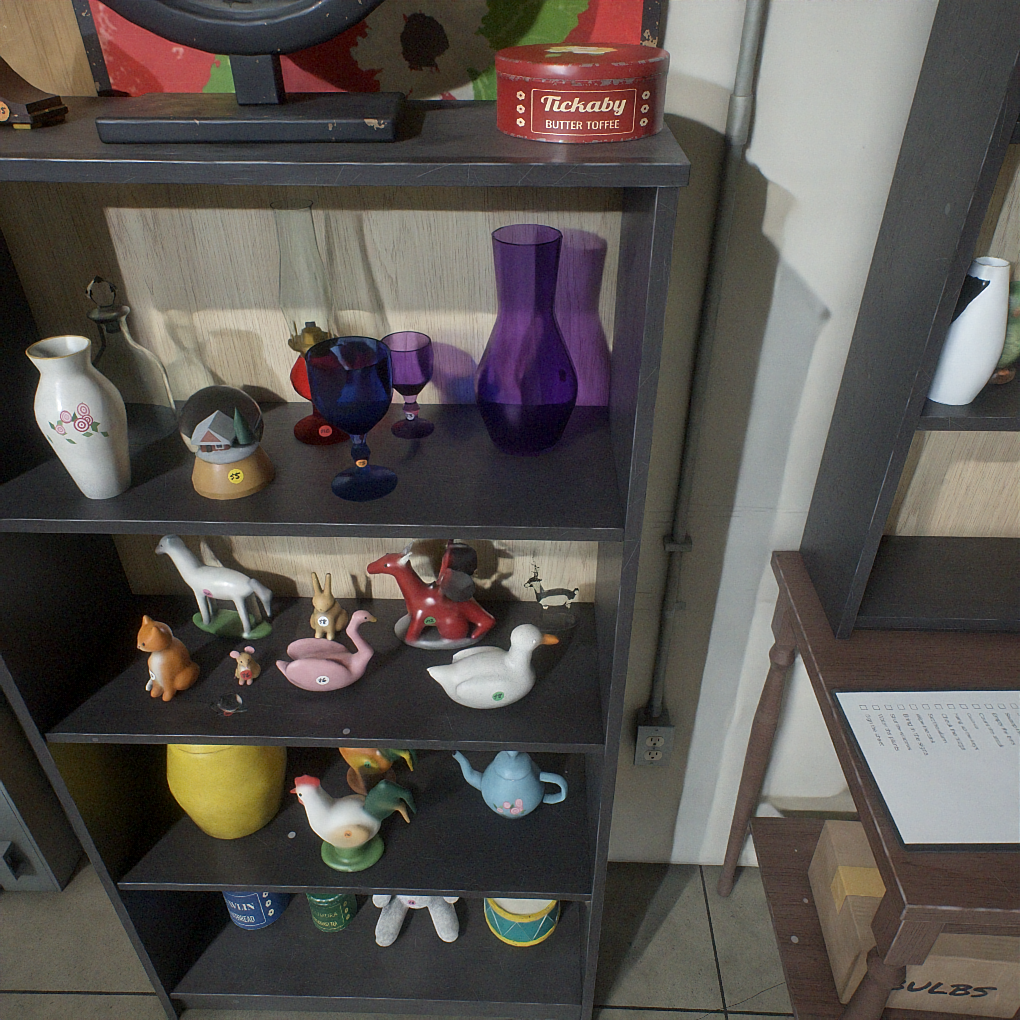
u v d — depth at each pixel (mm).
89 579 1234
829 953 1372
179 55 933
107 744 1295
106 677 1212
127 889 1344
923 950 909
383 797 1276
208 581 1226
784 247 1049
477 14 900
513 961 1580
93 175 693
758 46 924
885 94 948
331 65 933
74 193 999
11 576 1053
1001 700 1045
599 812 1181
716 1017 1582
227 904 1612
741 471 1241
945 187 855
